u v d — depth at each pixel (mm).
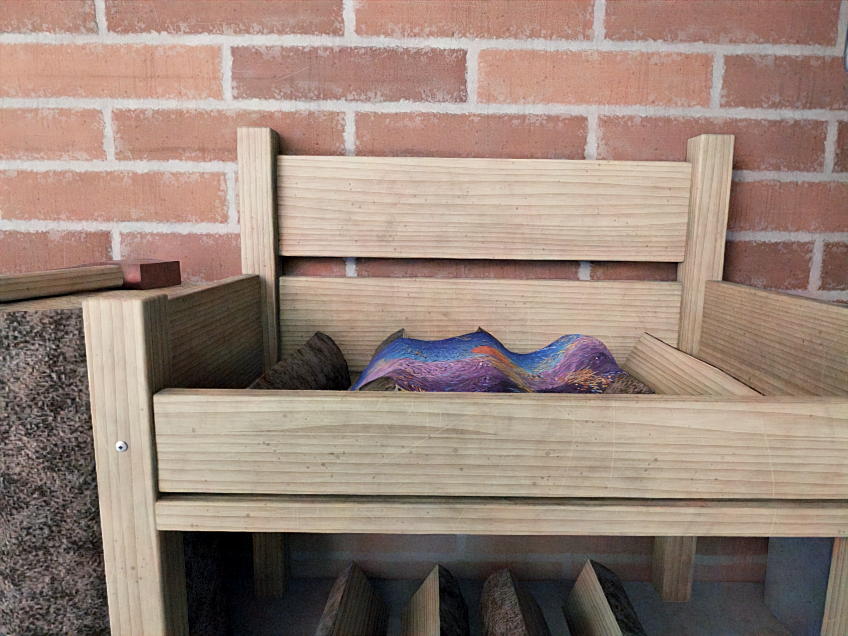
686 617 727
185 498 396
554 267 731
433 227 694
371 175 684
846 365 452
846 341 452
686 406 384
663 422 386
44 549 472
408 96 698
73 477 475
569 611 719
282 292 706
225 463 389
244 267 683
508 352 669
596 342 620
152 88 693
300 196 688
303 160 681
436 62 691
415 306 710
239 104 701
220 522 393
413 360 526
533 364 631
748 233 732
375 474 391
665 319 714
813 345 491
